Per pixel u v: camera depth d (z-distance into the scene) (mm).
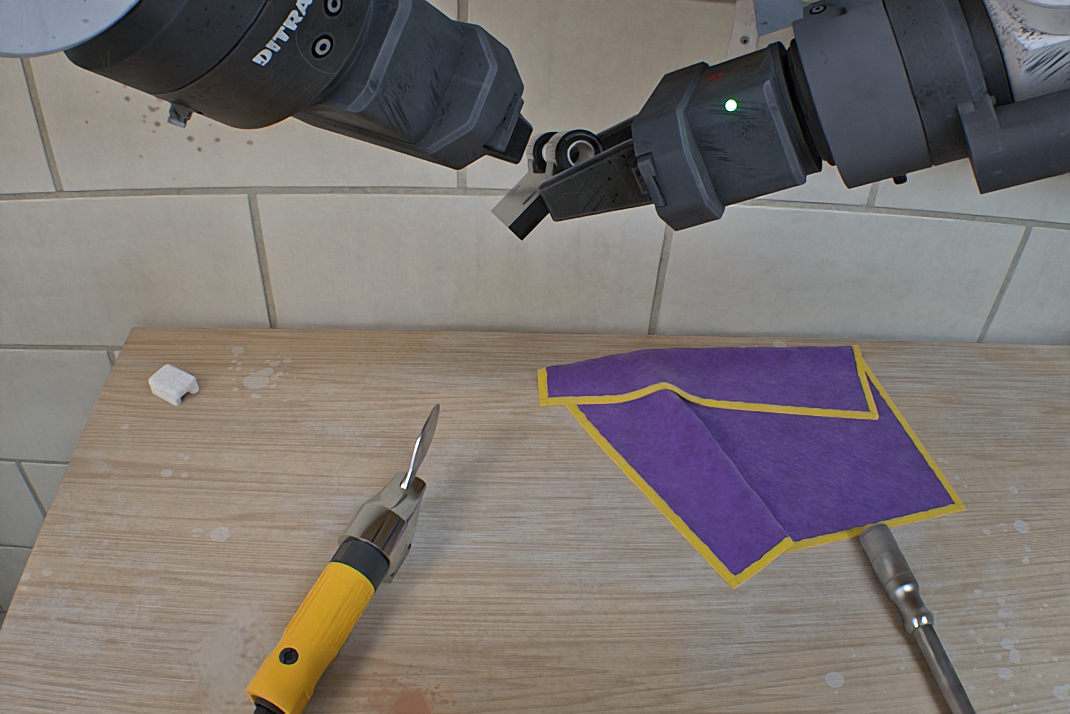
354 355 834
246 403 775
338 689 568
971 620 628
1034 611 634
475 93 312
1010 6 296
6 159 732
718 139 362
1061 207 811
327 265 836
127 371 798
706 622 626
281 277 843
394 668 584
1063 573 663
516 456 746
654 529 692
